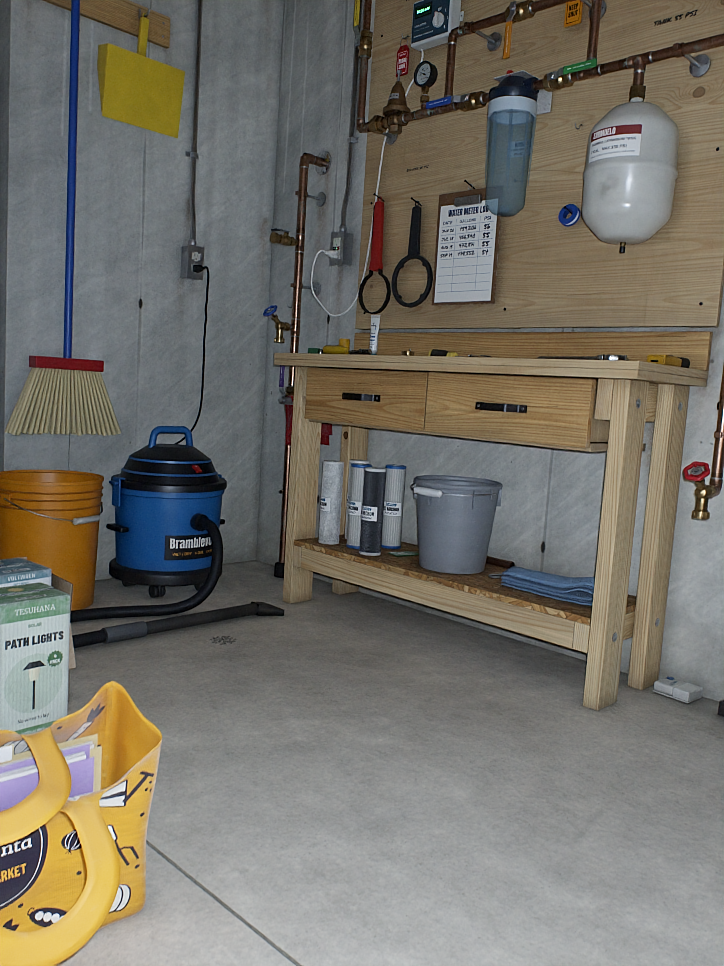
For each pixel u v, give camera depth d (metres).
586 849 1.244
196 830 1.227
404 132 2.484
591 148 1.848
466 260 2.310
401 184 2.500
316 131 2.811
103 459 2.635
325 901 1.077
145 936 0.988
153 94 2.532
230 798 1.327
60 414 2.434
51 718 1.482
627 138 1.778
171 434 2.802
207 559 2.547
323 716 1.682
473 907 1.085
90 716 1.028
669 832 1.309
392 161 2.522
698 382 1.875
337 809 1.314
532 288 2.189
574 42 2.078
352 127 2.670
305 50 2.836
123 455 2.684
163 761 1.440
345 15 2.695
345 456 2.637
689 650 1.963
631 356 2.020
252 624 2.290
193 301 2.799
